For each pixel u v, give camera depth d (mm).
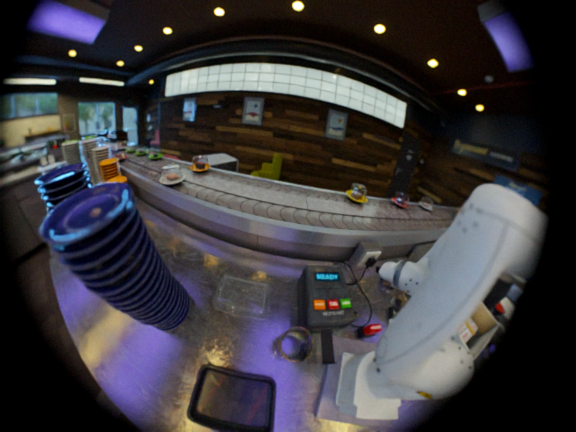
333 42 1451
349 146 2506
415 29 486
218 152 3000
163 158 890
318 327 179
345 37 1238
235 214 456
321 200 645
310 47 1515
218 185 641
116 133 2453
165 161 832
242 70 2318
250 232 466
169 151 3251
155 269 136
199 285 294
